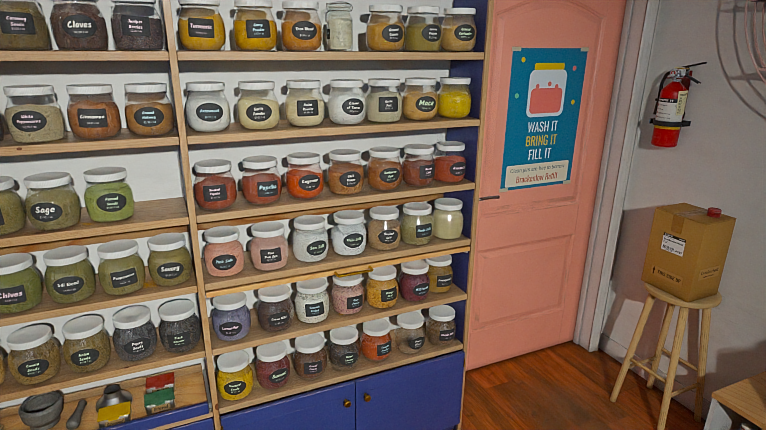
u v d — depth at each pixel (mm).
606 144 2568
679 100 2193
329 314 1866
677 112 2211
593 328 2824
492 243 2479
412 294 1942
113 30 1316
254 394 1795
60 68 1447
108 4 1448
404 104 1737
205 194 1498
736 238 2131
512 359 2796
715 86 2133
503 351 2751
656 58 2365
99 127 1325
